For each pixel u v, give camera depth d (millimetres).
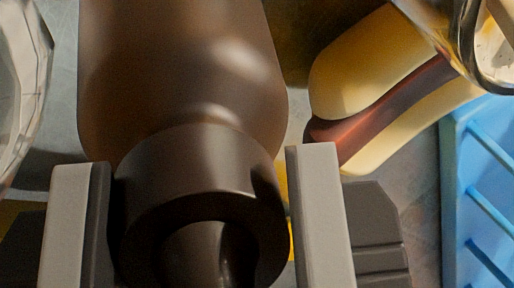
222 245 108
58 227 100
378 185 116
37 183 317
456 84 412
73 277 96
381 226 112
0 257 101
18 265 100
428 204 541
